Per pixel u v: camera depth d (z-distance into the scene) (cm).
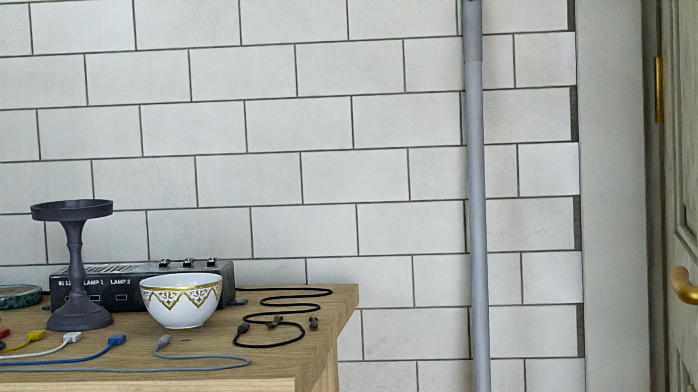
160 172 207.7
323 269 206.5
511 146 201.2
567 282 202.4
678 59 184.5
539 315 203.5
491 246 203.1
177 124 206.6
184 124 206.5
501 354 204.7
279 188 205.9
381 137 203.3
